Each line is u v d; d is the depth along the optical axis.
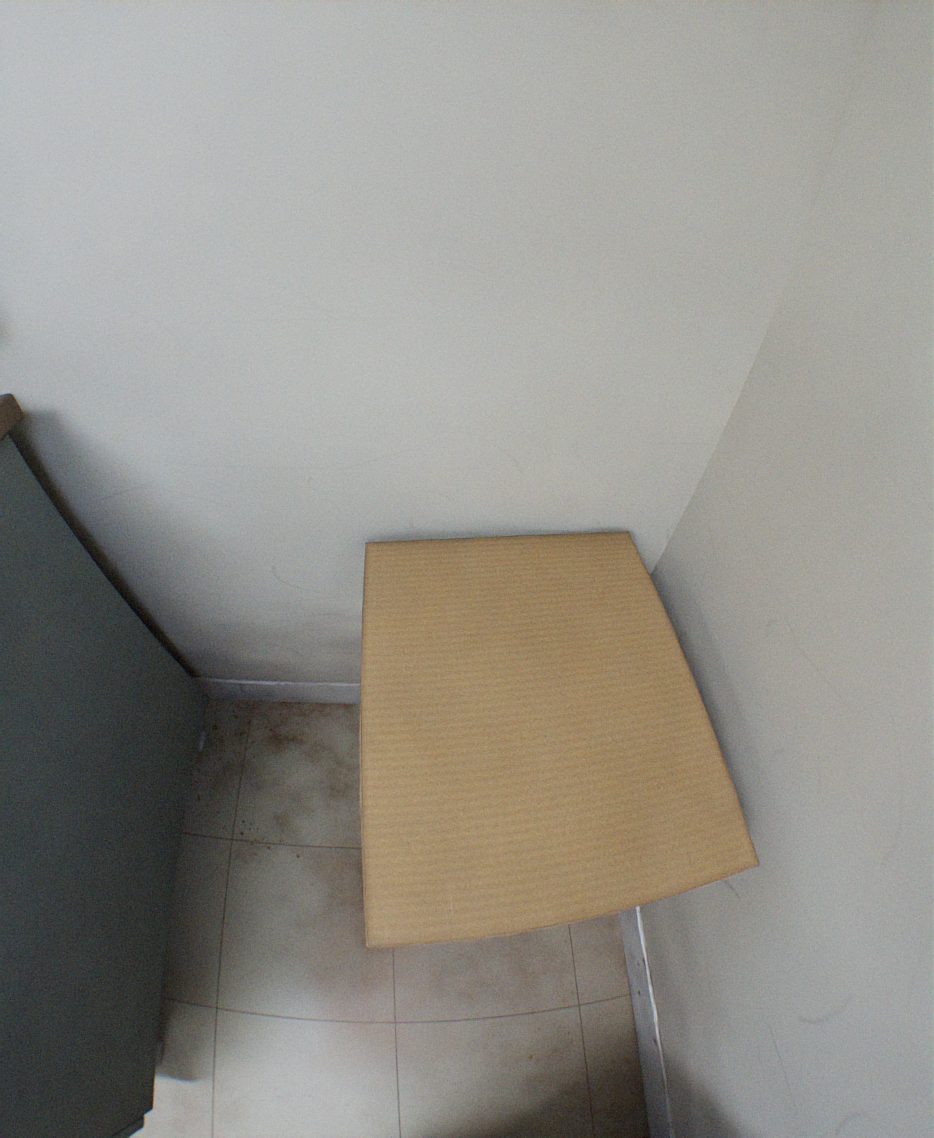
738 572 0.426
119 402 0.360
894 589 0.237
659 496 0.513
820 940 0.242
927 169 0.156
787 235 0.283
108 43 0.147
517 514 0.521
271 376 0.367
